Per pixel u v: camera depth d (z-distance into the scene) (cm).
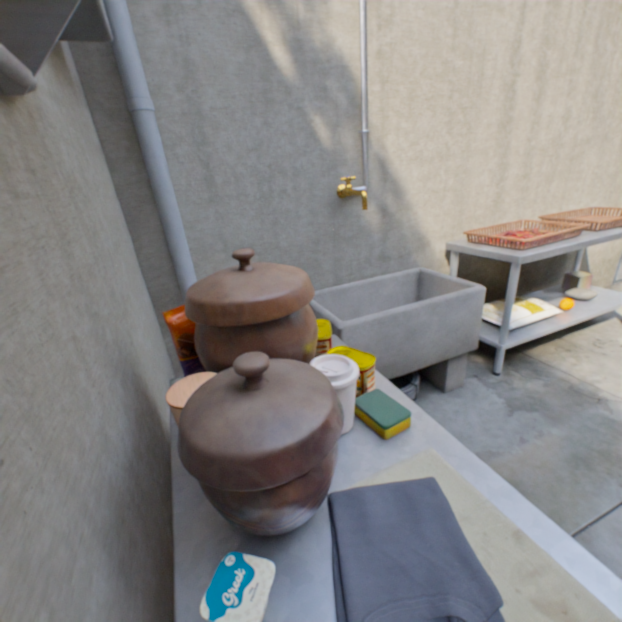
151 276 125.1
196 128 113.5
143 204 115.6
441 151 154.0
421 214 162.5
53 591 25.3
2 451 23.7
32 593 23.0
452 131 152.4
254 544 42.0
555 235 145.8
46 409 31.1
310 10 113.8
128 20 91.6
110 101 102.2
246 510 35.0
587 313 177.5
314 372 42.7
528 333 163.8
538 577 35.6
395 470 49.8
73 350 41.0
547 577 35.5
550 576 35.5
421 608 34.0
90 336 48.5
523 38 149.2
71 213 55.1
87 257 57.6
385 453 53.4
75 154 68.5
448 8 131.6
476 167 165.0
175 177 116.3
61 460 31.4
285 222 137.5
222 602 32.0
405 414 56.7
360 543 39.9
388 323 121.1
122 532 41.3
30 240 37.2
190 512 47.0
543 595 34.1
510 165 173.0
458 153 158.0
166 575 54.6
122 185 111.2
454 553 37.7
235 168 122.7
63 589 26.5
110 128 104.6
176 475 53.3
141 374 75.8
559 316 177.4
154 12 98.8
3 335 27.5
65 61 83.7
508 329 152.9
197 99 110.6
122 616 35.4
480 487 46.3
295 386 38.3
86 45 95.7
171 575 57.5
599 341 184.2
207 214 124.8
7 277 30.4
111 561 36.2
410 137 145.4
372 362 63.4
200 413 36.6
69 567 28.1
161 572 52.4
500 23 142.3
